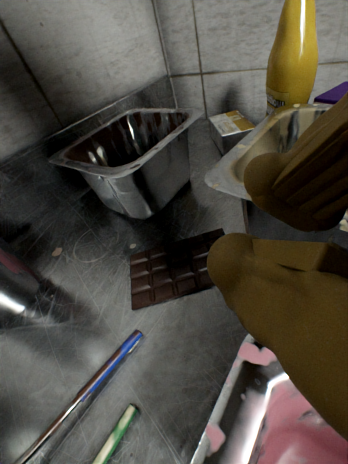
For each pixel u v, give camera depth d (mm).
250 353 83
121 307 218
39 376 188
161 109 326
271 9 335
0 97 290
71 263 277
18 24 282
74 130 364
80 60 353
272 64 264
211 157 390
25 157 320
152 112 330
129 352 186
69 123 369
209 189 325
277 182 64
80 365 187
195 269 228
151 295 217
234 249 57
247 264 53
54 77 332
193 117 274
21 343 213
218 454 66
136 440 146
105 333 203
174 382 164
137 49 427
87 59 361
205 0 378
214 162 376
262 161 68
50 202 369
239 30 378
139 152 383
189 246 251
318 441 122
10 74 291
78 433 155
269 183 67
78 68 354
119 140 350
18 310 235
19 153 313
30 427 163
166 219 298
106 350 192
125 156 367
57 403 171
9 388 186
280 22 239
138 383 169
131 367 178
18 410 173
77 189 401
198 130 486
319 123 60
